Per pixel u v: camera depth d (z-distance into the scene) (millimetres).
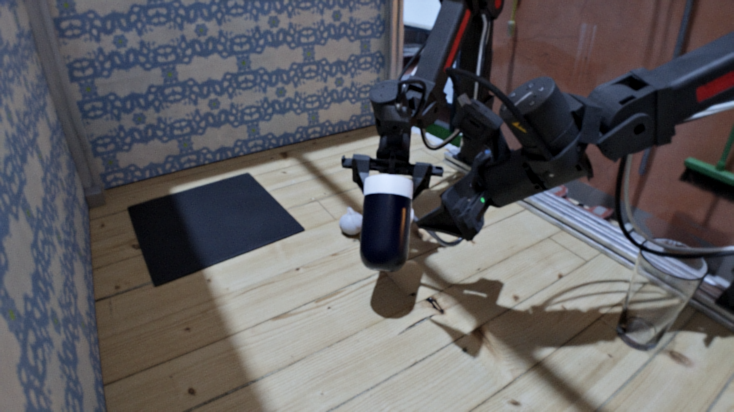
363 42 1180
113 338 591
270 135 1152
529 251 766
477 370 548
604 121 409
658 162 1815
